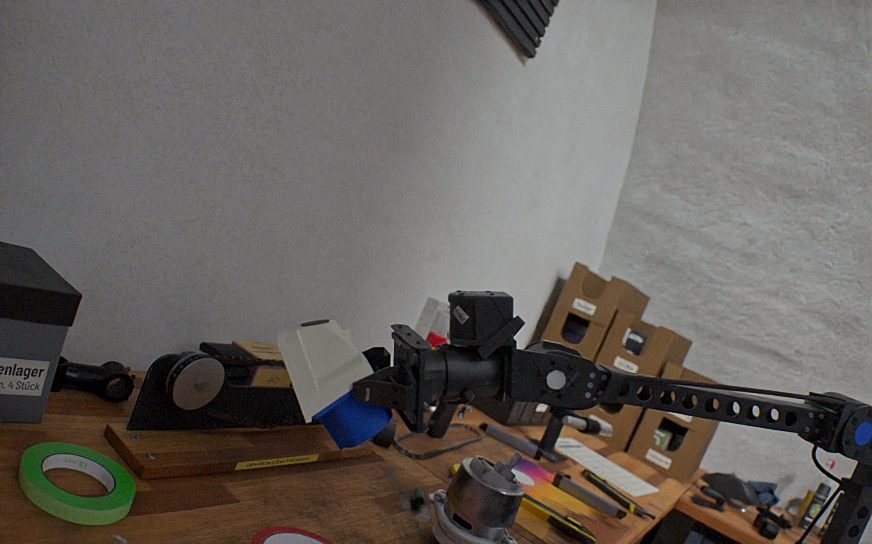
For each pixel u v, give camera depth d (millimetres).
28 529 482
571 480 1370
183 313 1019
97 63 762
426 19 1215
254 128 997
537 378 637
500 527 774
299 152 1089
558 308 2138
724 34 1947
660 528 2361
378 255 1372
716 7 1924
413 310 1567
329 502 812
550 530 1038
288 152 1069
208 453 762
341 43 1072
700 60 2045
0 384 603
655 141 2280
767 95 1945
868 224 1860
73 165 788
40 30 682
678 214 2297
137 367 984
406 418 635
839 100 1778
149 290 952
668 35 2083
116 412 791
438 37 1263
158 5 796
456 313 649
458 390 638
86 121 781
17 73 680
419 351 595
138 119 839
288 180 1092
